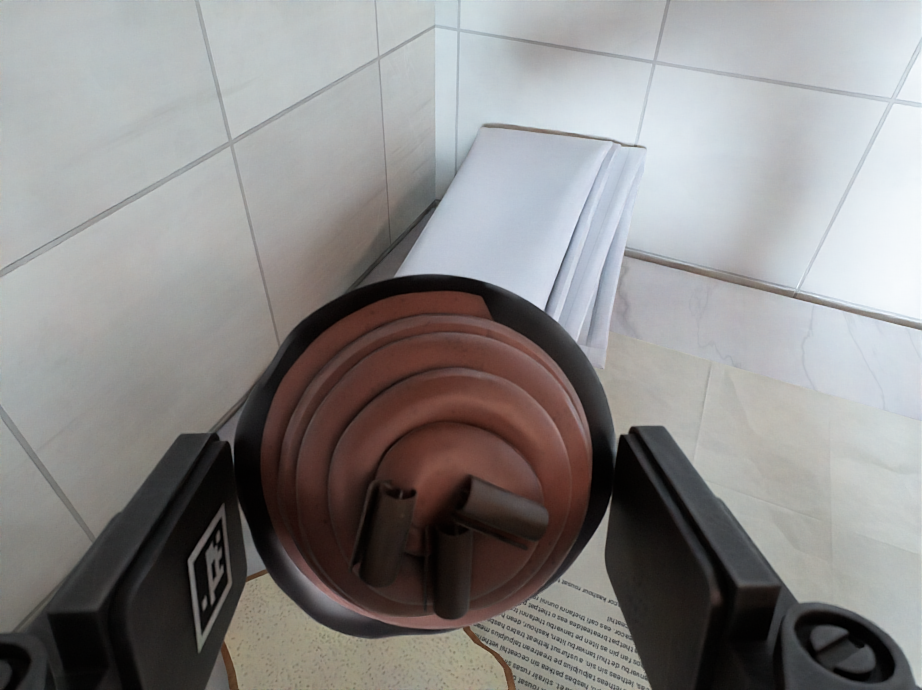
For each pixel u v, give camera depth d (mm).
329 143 388
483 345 90
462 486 81
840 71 389
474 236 397
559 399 93
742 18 392
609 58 438
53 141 226
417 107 485
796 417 386
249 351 373
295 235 383
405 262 383
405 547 80
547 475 87
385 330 95
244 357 371
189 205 295
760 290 486
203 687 90
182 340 317
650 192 486
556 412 92
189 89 276
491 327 97
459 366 88
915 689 61
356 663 256
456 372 85
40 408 253
